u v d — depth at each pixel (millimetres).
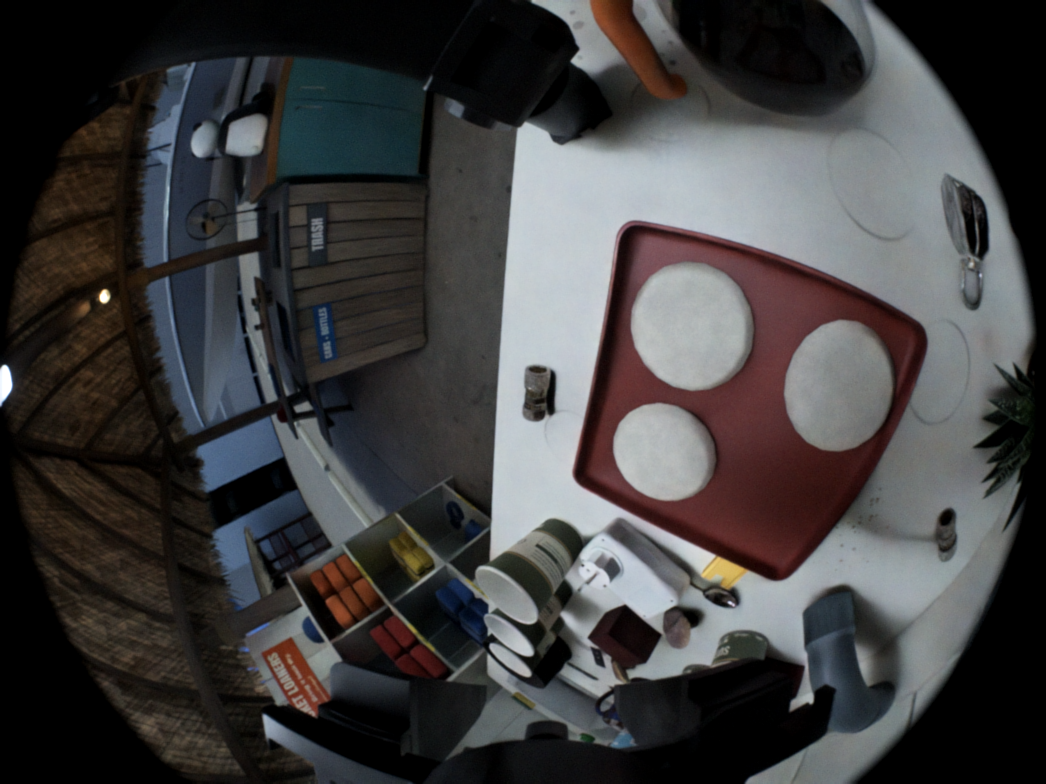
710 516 233
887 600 108
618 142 190
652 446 237
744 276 169
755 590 219
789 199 132
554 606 360
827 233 123
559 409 312
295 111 806
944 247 52
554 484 350
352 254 1374
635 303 218
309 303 1290
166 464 2104
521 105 127
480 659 1256
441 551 2284
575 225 239
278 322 1499
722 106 132
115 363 1511
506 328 322
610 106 180
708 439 212
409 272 1684
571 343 280
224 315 4227
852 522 146
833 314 134
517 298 301
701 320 185
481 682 1397
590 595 377
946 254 52
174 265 1866
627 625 315
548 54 100
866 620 123
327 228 1214
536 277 280
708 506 233
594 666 446
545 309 285
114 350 1487
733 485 214
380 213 1396
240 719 689
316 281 1278
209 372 4234
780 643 202
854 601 139
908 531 102
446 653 1550
